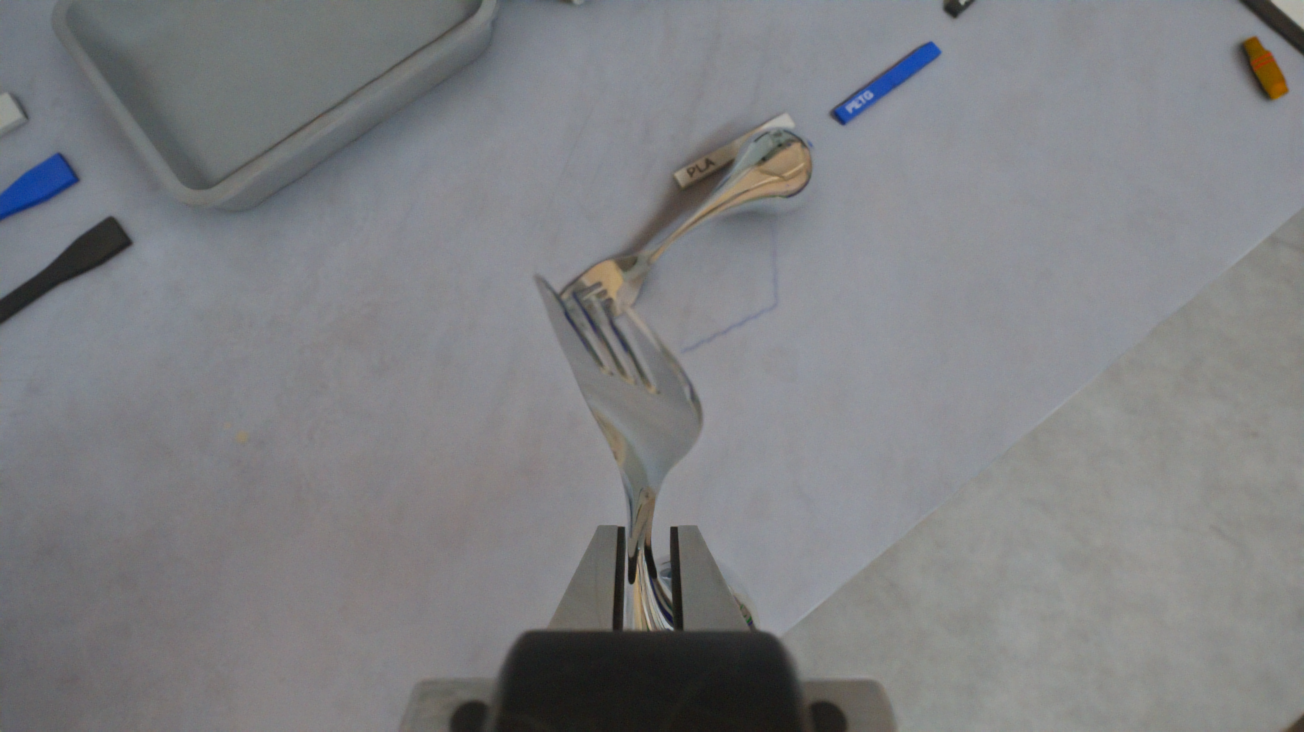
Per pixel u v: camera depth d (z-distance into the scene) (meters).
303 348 0.341
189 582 0.318
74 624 0.313
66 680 0.309
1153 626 1.086
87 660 0.310
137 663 0.310
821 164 0.366
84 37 0.346
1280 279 1.208
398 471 0.330
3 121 0.359
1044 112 0.374
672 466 0.126
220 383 0.337
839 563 0.324
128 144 0.362
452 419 0.335
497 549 0.323
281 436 0.332
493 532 0.325
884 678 1.064
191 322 0.343
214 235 0.352
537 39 0.379
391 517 0.325
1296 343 1.185
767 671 0.076
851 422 0.338
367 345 0.342
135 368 0.338
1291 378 1.172
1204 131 0.374
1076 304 0.352
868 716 0.092
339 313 0.345
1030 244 0.359
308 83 0.366
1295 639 1.085
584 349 0.118
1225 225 0.363
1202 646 1.081
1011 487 1.127
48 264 0.348
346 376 0.339
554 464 0.332
